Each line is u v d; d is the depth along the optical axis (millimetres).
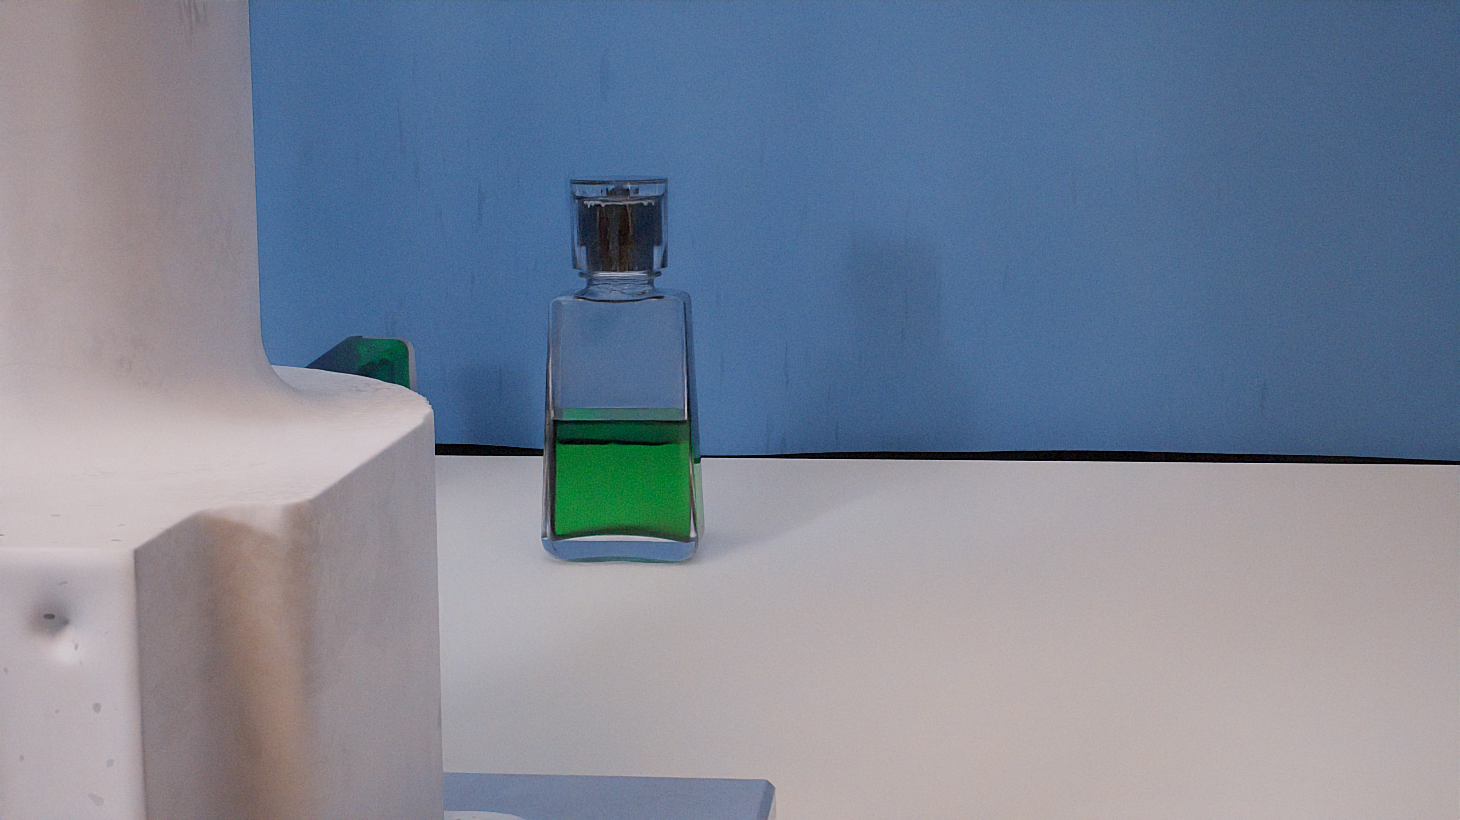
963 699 513
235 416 298
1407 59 783
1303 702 509
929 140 806
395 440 295
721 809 395
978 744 480
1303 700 511
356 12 818
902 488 755
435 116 828
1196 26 797
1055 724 494
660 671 538
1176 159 804
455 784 409
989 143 807
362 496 278
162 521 246
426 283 837
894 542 674
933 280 813
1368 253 795
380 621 287
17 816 238
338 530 267
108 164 282
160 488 264
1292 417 808
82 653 235
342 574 269
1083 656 548
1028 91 805
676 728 493
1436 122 783
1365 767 464
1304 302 803
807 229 809
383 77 824
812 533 687
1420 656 546
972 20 800
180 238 292
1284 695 514
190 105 292
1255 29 793
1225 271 806
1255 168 799
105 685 235
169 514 249
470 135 827
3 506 255
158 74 287
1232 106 798
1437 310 791
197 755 252
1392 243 793
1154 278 811
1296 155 797
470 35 821
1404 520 699
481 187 828
